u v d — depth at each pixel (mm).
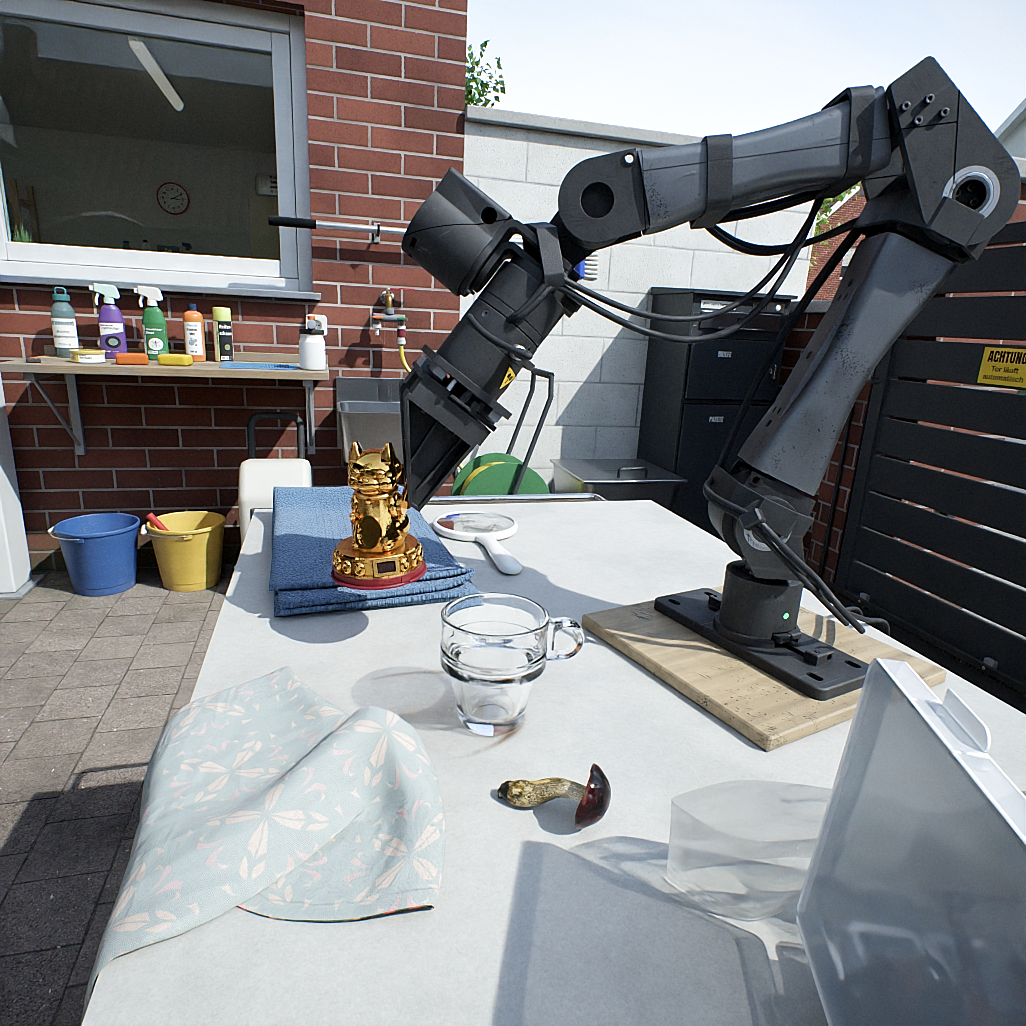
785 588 554
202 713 458
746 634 571
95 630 2246
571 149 2785
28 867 1300
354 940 308
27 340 2471
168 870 324
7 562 2430
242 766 413
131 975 286
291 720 455
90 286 2377
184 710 465
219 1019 271
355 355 2786
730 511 530
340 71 2496
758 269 3151
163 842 342
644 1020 279
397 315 2693
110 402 2598
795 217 3128
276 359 2688
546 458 3133
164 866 327
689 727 486
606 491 2664
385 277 2733
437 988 288
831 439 522
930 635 2092
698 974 300
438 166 2672
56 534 2676
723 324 2778
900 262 485
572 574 772
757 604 561
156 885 319
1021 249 1835
